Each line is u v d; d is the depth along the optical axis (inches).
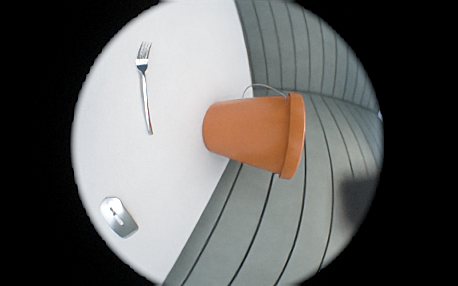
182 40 7.69
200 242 14.08
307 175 18.19
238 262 10.79
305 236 10.90
